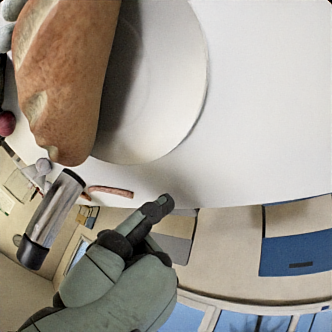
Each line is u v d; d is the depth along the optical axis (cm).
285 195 13.1
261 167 11.7
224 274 80.7
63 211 26.0
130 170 20.1
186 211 92.0
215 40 5.5
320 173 8.7
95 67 5.5
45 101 5.2
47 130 6.8
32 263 16.9
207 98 8.9
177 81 7.4
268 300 48.1
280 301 42.2
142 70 8.1
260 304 49.4
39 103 5.6
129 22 5.1
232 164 12.9
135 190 25.0
